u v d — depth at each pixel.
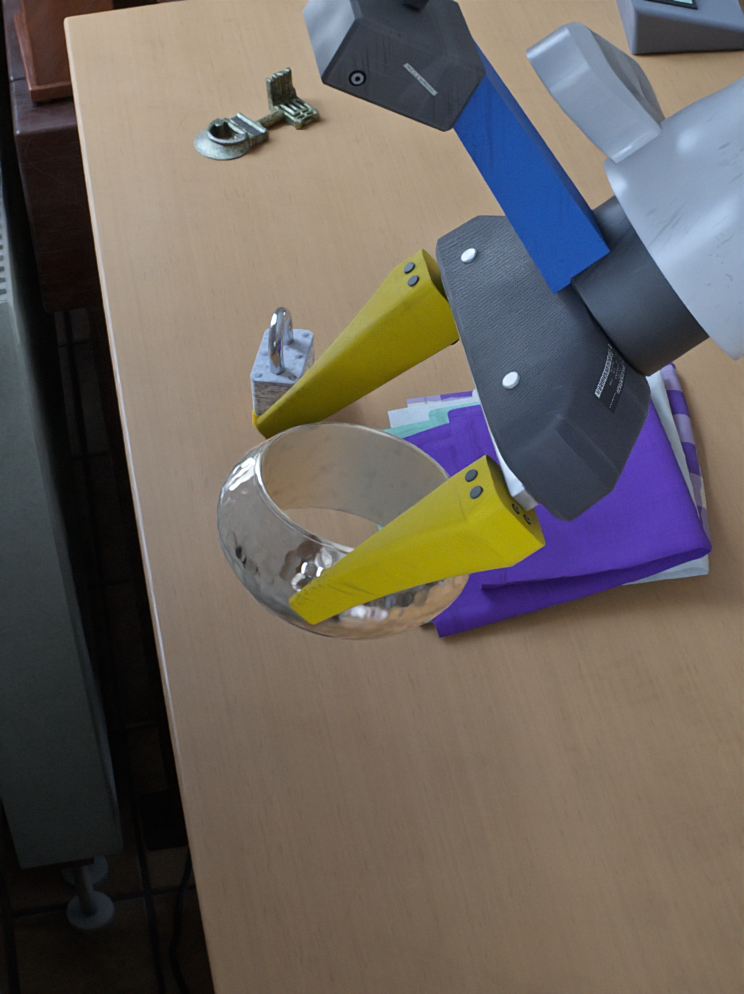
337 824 0.844
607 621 0.923
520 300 0.667
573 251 0.647
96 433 2.412
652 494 0.948
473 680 0.900
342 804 0.852
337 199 1.163
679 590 0.935
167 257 1.129
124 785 2.027
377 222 1.146
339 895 0.817
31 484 1.504
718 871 0.820
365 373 0.732
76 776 1.713
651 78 1.247
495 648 0.913
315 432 0.729
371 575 0.660
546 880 0.820
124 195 1.173
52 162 1.462
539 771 0.861
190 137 1.214
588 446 0.638
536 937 0.800
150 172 1.189
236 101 1.241
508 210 0.633
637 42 1.259
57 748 1.687
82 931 1.895
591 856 0.828
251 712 0.890
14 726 1.661
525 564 0.929
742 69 1.252
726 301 0.636
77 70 1.273
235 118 1.216
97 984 1.854
